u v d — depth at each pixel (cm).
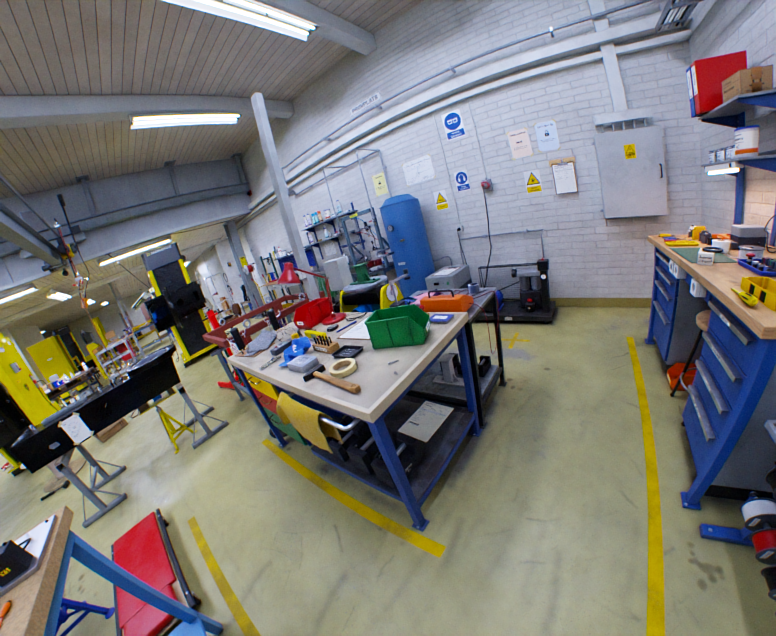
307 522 119.9
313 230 465.3
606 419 131.7
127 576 47.2
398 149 311.7
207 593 80.8
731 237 92.5
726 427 56.7
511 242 291.0
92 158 236.3
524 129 224.9
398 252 320.1
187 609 59.3
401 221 301.8
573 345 211.4
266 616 73.1
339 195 399.3
